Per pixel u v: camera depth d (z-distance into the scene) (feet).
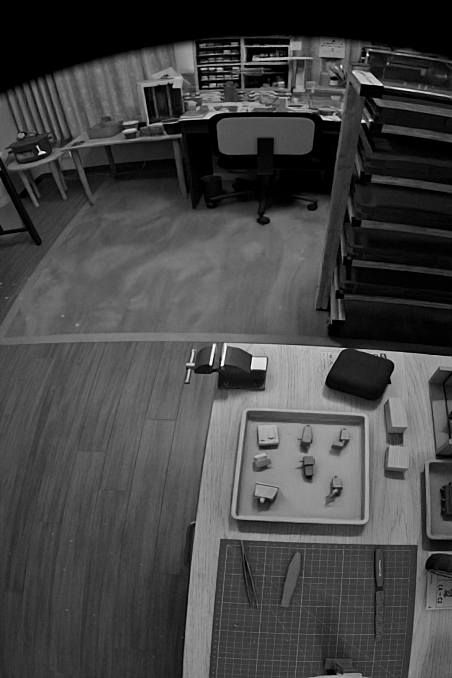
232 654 1.796
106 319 5.480
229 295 5.655
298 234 6.279
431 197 3.603
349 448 2.223
